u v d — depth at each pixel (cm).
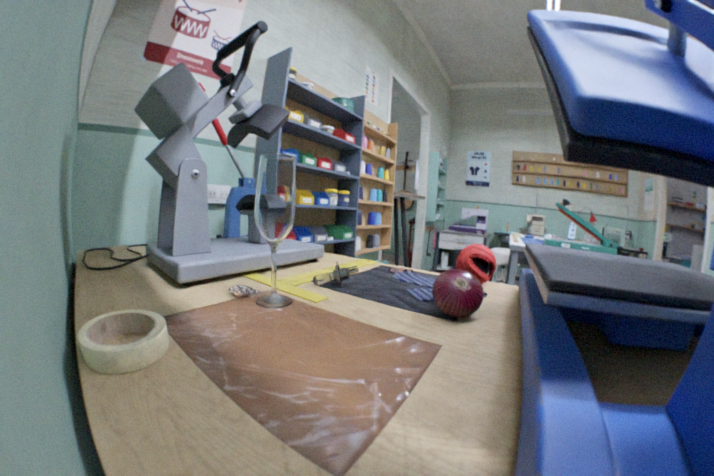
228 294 38.8
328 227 158.1
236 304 35.2
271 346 25.4
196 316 29.3
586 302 15.6
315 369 22.3
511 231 369.0
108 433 9.1
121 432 9.7
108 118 55.7
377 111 200.8
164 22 60.4
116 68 52.3
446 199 417.9
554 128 316.3
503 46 252.1
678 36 8.1
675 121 7.7
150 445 9.9
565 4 143.7
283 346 25.7
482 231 345.5
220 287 41.5
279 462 11.8
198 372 18.8
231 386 18.0
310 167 122.0
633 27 15.7
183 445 11.0
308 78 132.2
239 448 12.2
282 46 111.8
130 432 10.1
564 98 14.0
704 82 6.7
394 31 209.3
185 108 36.7
